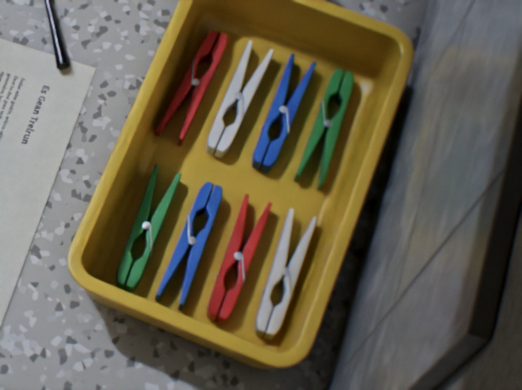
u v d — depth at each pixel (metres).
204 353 0.716
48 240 0.742
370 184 0.754
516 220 0.426
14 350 0.717
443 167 0.555
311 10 0.752
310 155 0.746
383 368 0.544
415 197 0.605
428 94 0.672
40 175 0.757
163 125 0.754
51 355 0.716
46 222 0.746
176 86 0.774
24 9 0.801
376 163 0.711
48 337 0.720
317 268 0.712
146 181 0.752
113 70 0.784
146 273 0.730
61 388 0.709
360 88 0.774
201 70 0.779
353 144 0.758
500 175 0.436
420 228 0.564
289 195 0.748
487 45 0.542
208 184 0.740
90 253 0.715
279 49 0.784
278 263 0.721
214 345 0.698
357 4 0.801
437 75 0.661
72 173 0.758
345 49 0.768
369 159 0.711
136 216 0.733
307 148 0.748
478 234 0.441
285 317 0.719
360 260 0.733
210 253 0.734
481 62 0.543
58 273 0.734
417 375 0.468
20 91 0.778
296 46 0.782
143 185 0.751
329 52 0.776
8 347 0.718
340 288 0.730
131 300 0.681
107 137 0.767
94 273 0.728
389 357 0.538
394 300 0.572
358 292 0.698
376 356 0.572
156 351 0.717
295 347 0.671
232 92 0.762
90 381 0.710
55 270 0.735
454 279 0.457
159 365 0.713
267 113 0.768
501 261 0.420
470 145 0.508
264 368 0.704
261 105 0.770
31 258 0.738
